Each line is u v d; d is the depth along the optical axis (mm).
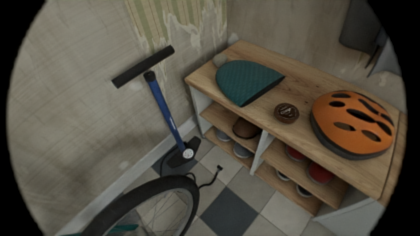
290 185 790
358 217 472
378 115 367
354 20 431
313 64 665
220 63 673
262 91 568
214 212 799
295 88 593
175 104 872
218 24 795
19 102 378
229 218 777
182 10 616
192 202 674
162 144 950
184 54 742
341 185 585
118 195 885
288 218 748
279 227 730
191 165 954
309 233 697
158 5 540
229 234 736
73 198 679
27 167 467
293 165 654
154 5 530
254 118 532
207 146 1015
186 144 1023
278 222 743
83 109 537
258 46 771
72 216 720
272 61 695
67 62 433
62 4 349
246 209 793
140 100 697
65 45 407
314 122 460
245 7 708
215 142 970
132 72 498
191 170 936
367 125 360
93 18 424
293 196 759
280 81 606
